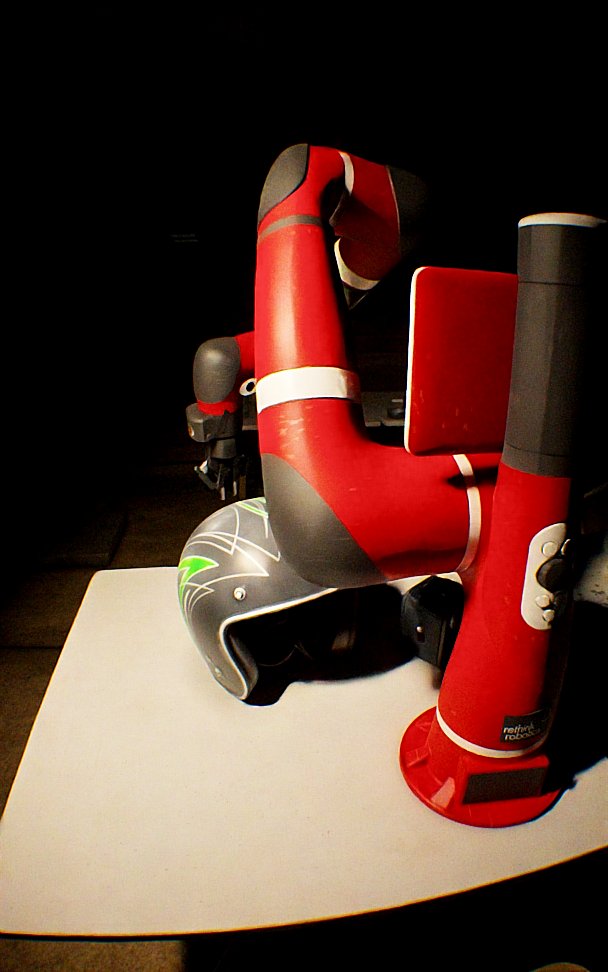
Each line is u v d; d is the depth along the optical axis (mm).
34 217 2102
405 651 824
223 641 641
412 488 483
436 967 839
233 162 2992
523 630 474
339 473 475
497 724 501
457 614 750
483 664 505
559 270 372
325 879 458
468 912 998
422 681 755
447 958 895
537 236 375
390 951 854
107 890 425
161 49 1590
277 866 471
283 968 879
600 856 1100
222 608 632
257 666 676
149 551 2710
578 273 368
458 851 485
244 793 560
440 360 426
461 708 525
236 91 2019
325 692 733
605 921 930
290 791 566
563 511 439
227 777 581
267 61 1557
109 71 1928
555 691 508
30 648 1883
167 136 2659
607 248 365
